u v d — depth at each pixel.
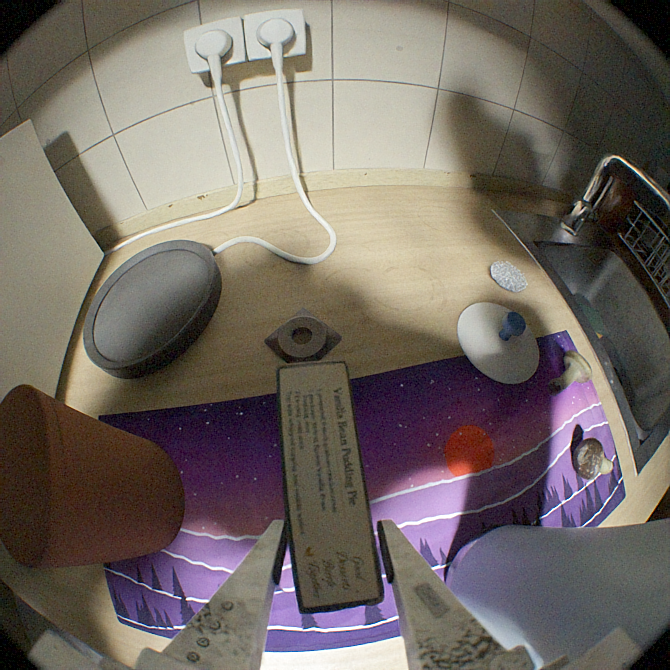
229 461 0.178
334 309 0.248
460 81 0.223
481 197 0.375
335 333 0.230
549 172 0.355
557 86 0.186
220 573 0.132
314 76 0.217
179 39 0.124
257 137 0.278
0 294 0.110
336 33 0.165
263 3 0.112
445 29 0.150
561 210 0.393
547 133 0.277
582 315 0.243
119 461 0.107
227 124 0.217
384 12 0.137
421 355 0.222
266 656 0.096
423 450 0.181
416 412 0.196
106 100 0.150
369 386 0.208
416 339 0.231
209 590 0.124
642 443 0.153
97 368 0.216
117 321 0.227
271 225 0.319
